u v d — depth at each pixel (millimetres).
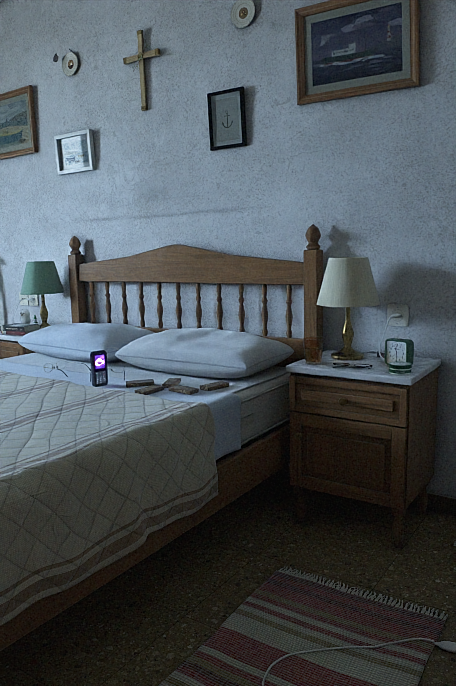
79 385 2082
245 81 2398
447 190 2015
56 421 1652
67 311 3231
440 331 2101
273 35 2296
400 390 1830
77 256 3029
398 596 1667
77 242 3023
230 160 2496
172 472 1601
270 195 2412
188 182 2638
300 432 2058
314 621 1559
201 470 1704
